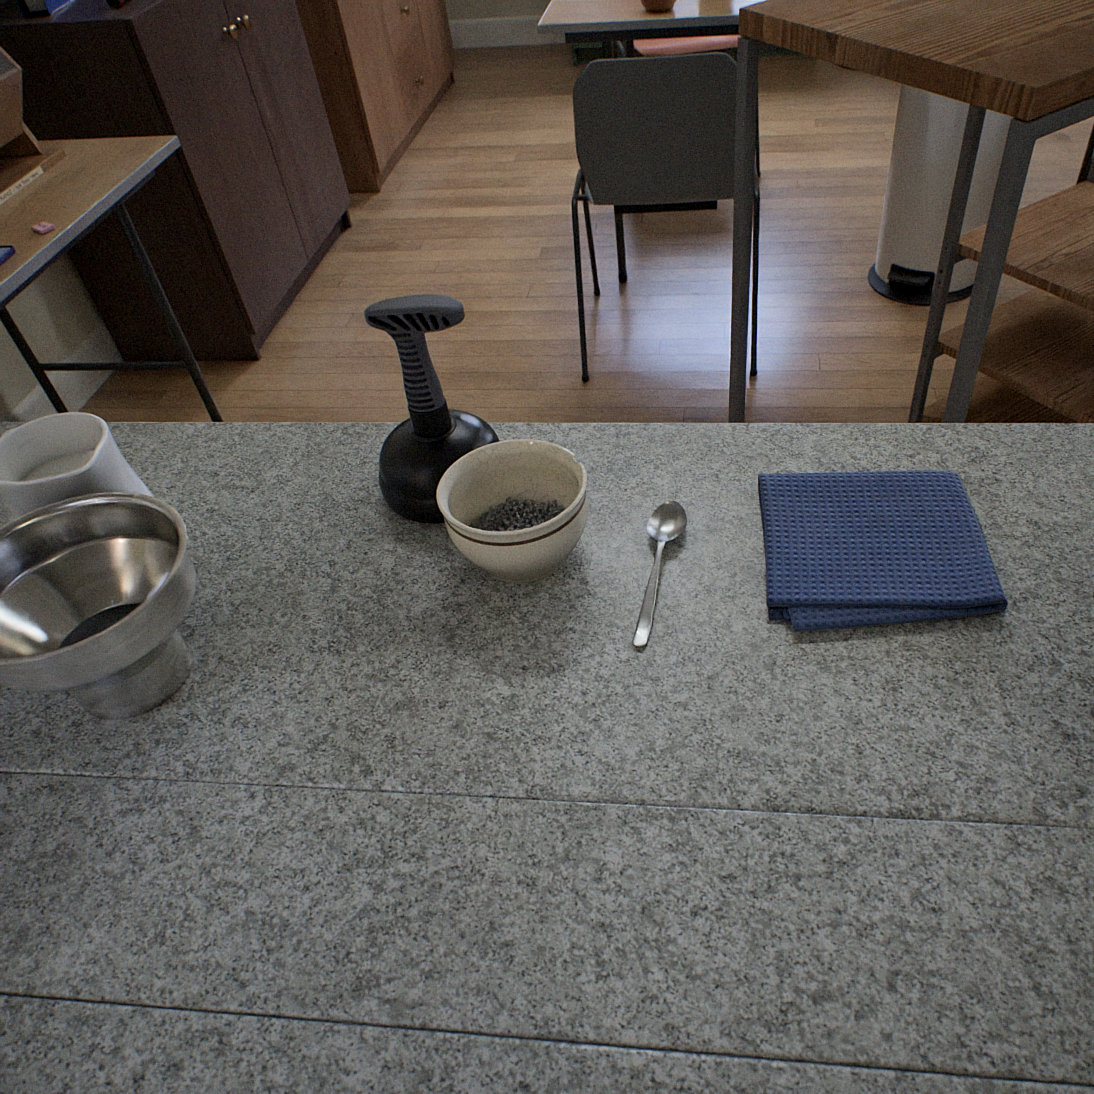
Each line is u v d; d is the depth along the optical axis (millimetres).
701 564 618
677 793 495
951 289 2588
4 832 507
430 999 427
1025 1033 398
